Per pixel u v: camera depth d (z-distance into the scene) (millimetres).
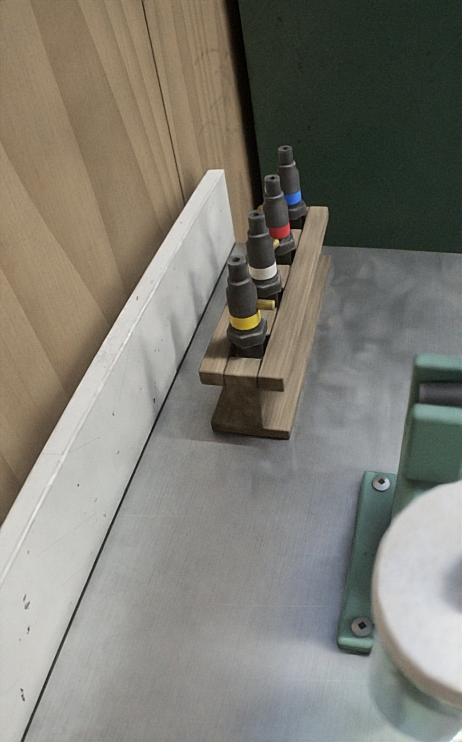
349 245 934
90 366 439
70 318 444
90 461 414
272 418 491
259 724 331
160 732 335
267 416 493
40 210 389
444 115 734
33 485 365
